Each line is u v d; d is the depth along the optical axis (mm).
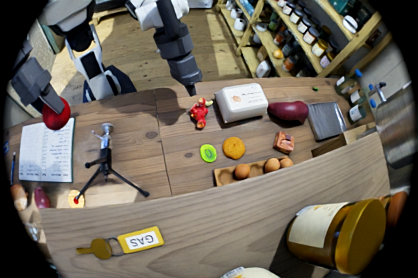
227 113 571
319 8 1002
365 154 252
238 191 197
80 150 506
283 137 612
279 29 1437
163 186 524
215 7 2209
